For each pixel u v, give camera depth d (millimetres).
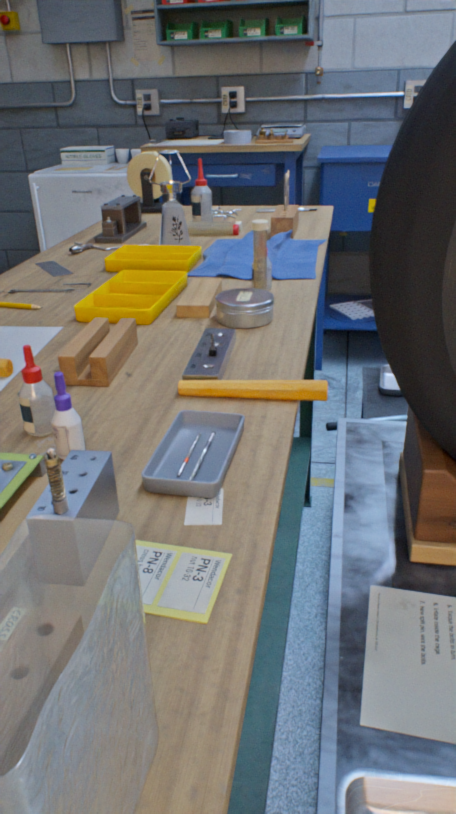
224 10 2714
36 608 355
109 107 2985
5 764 280
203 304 851
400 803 344
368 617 475
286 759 1214
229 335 749
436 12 2591
